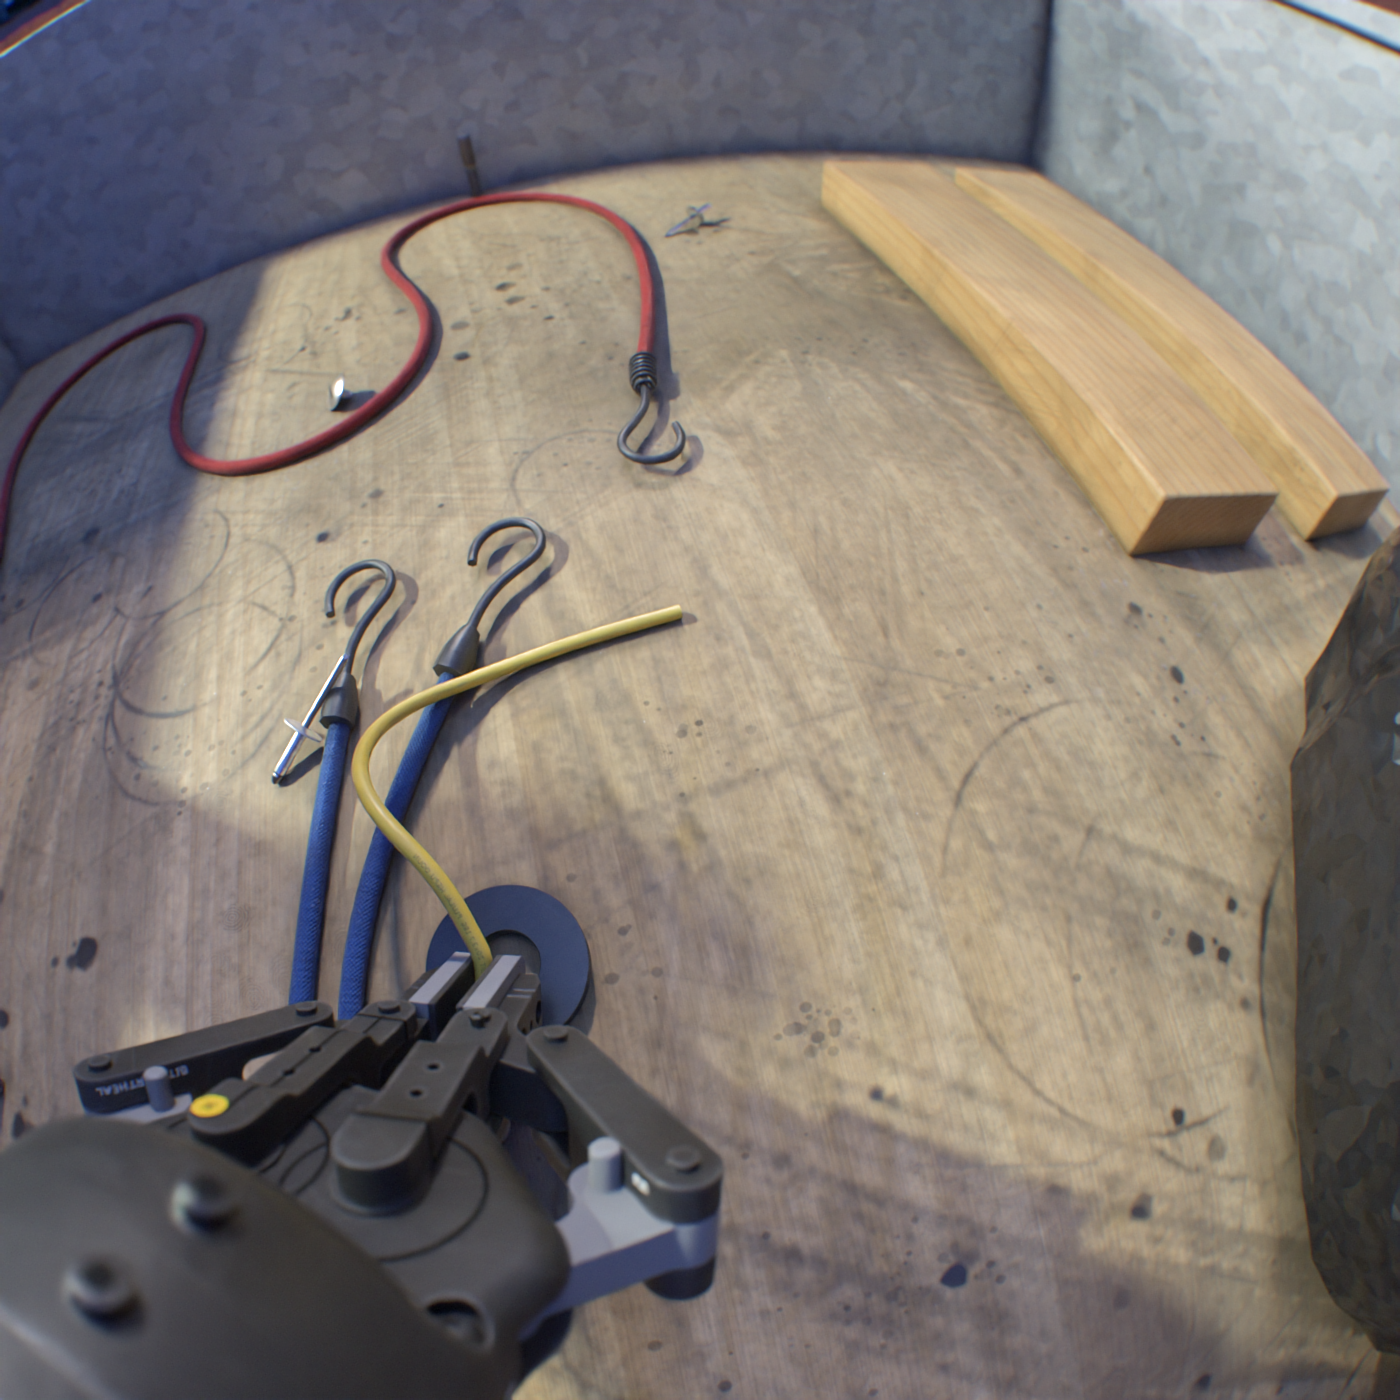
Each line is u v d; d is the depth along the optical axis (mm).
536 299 383
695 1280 94
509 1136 191
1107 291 315
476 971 185
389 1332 55
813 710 238
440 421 334
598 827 229
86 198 391
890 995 195
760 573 266
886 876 210
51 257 424
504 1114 141
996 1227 160
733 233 404
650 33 383
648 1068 195
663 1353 158
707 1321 161
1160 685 225
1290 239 242
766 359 330
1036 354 268
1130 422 239
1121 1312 139
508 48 383
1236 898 187
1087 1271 148
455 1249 80
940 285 323
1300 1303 116
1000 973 192
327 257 469
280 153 423
